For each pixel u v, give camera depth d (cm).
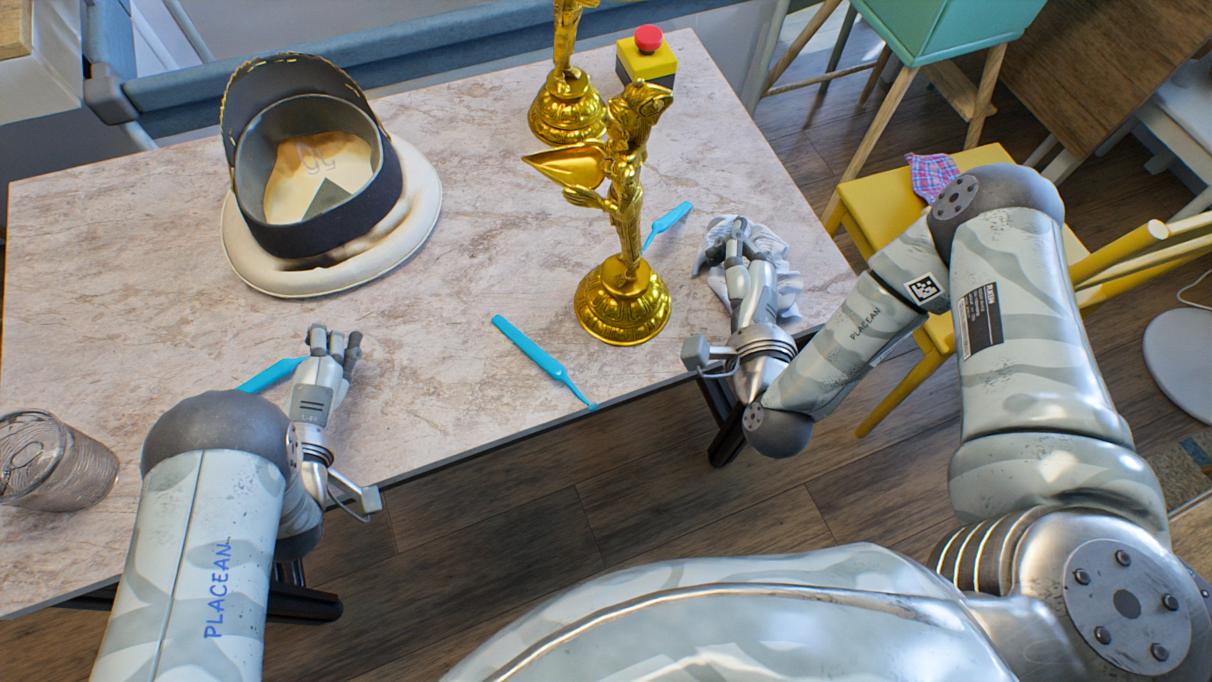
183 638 24.3
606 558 133.1
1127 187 189.8
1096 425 26.4
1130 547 23.6
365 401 66.6
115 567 58.0
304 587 110.6
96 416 64.5
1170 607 22.6
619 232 58.9
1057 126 150.5
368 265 71.0
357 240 71.1
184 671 23.5
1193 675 21.9
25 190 77.2
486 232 77.5
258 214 70.1
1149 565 23.3
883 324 42.0
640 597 21.2
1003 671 19.9
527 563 131.9
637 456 143.8
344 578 128.9
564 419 68.2
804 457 145.6
